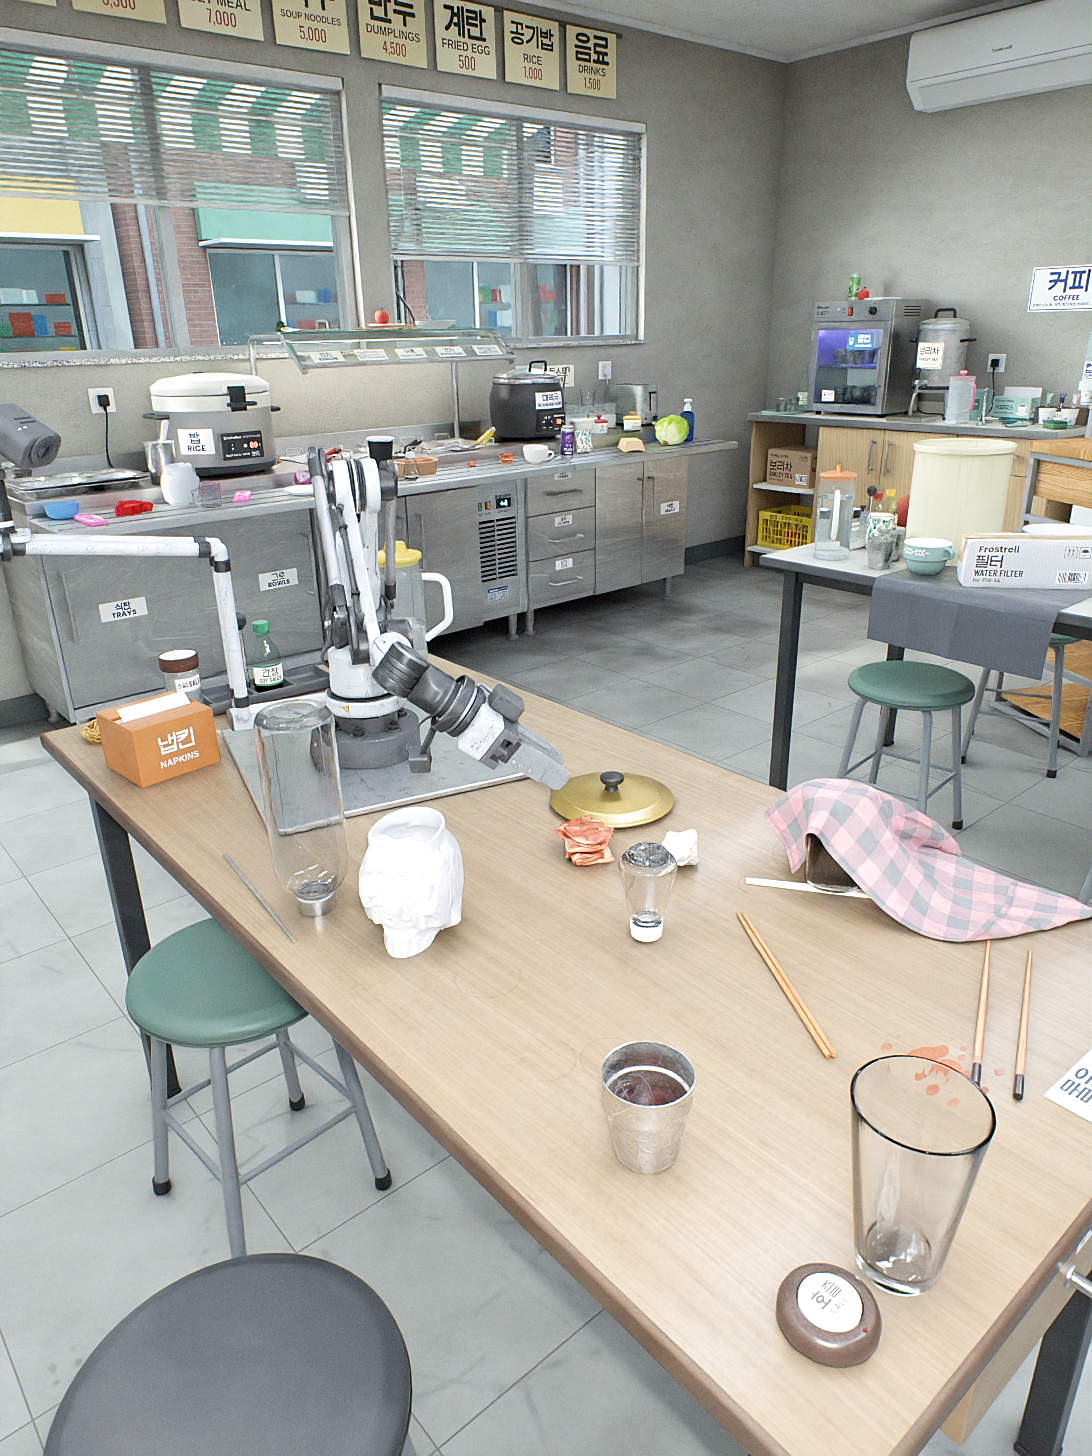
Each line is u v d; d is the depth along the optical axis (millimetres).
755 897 1146
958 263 5073
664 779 1449
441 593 4248
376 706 1466
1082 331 4719
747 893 1155
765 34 5046
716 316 5683
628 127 4906
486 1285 1534
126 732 1440
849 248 5497
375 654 1105
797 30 4989
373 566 1370
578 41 4574
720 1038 922
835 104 5345
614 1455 1299
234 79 3738
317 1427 881
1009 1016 942
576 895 1159
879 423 5047
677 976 1011
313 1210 1672
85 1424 887
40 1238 1632
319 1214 1664
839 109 5336
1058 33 4280
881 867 1091
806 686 4020
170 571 3520
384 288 4308
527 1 4350
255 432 3555
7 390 3489
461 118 4345
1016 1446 1289
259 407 3571
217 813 1377
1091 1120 817
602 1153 797
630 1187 765
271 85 3809
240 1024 1407
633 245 5182
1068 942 1051
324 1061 2013
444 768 1477
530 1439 1320
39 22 3258
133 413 3781
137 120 3530
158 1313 986
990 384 5109
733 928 1089
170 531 3481
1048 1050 897
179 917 2523
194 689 1706
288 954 1061
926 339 4932
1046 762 3286
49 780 3322
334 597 1133
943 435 4830
